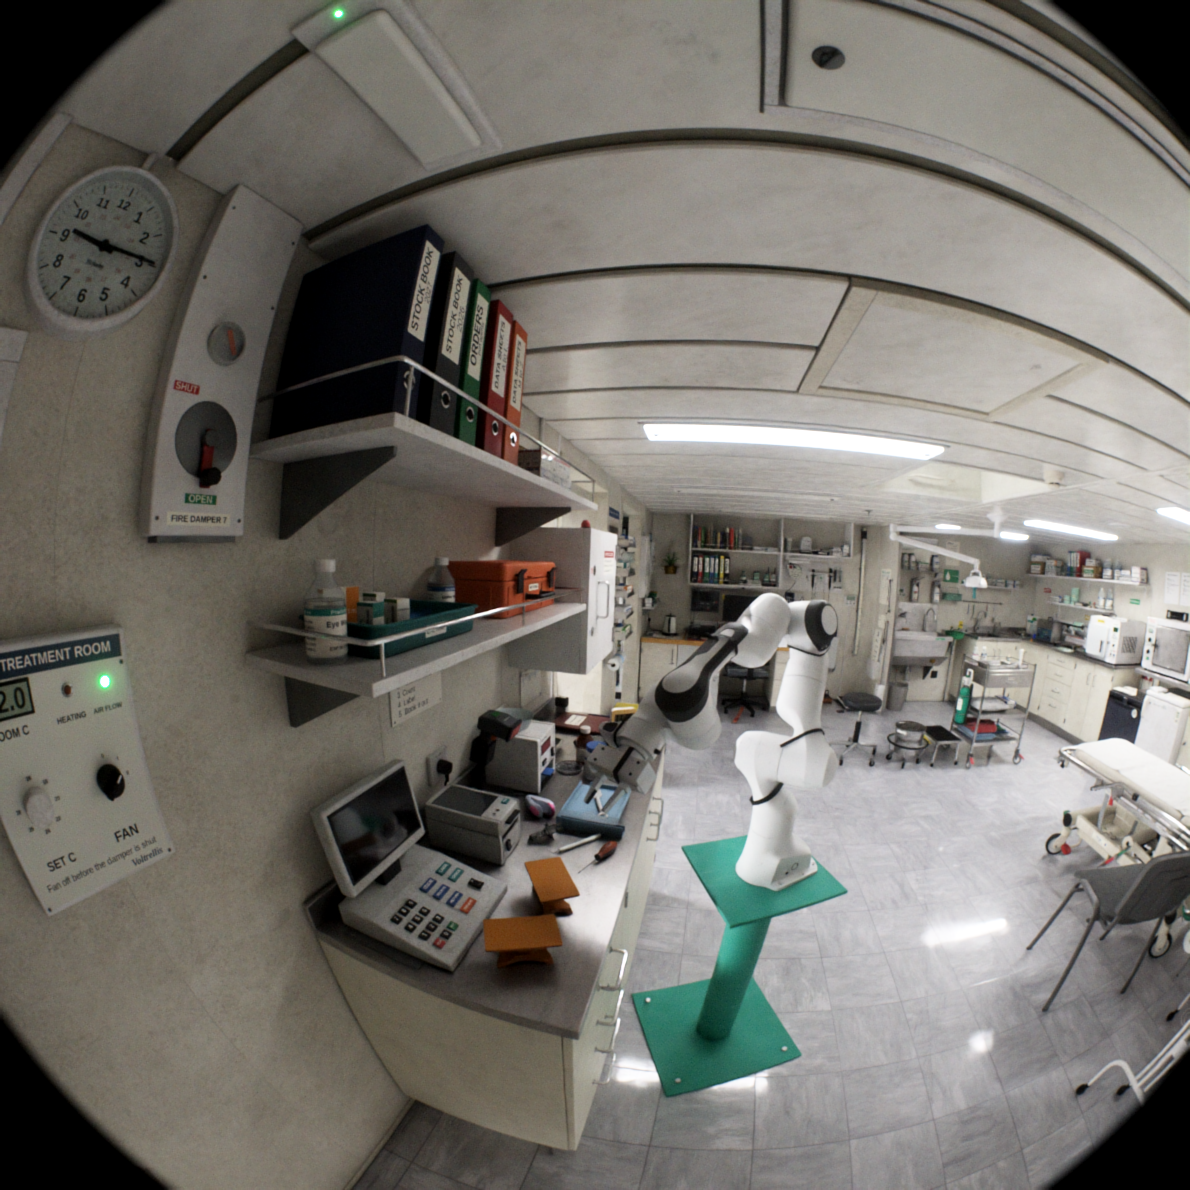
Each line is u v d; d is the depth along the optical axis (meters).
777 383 1.143
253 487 0.524
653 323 0.875
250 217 0.336
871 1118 0.524
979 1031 0.684
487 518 1.304
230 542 0.494
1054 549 3.847
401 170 0.378
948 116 0.179
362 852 0.632
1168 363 0.314
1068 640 3.366
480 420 0.701
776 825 0.933
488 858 0.876
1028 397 0.787
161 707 0.376
